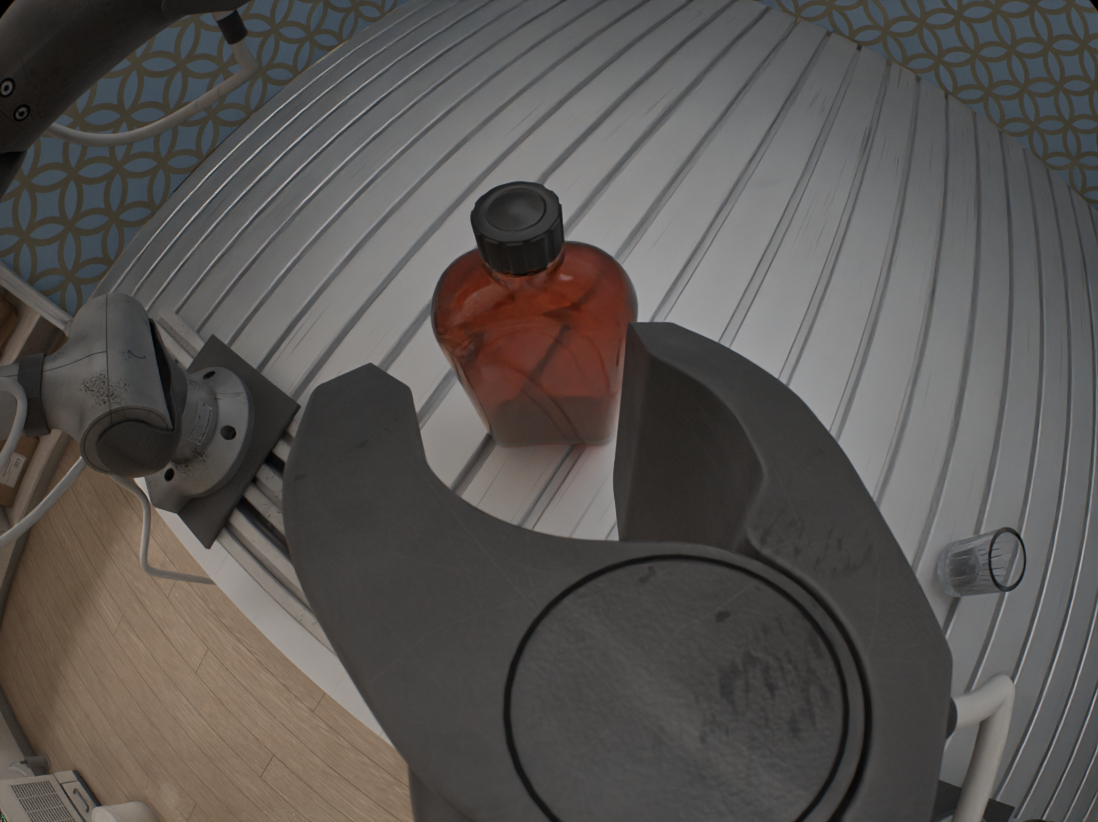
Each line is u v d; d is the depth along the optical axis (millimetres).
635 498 132
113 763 992
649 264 404
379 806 996
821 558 58
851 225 412
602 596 56
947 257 397
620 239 415
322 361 402
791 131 461
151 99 397
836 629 50
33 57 70
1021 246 402
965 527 311
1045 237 408
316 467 76
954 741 252
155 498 295
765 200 425
